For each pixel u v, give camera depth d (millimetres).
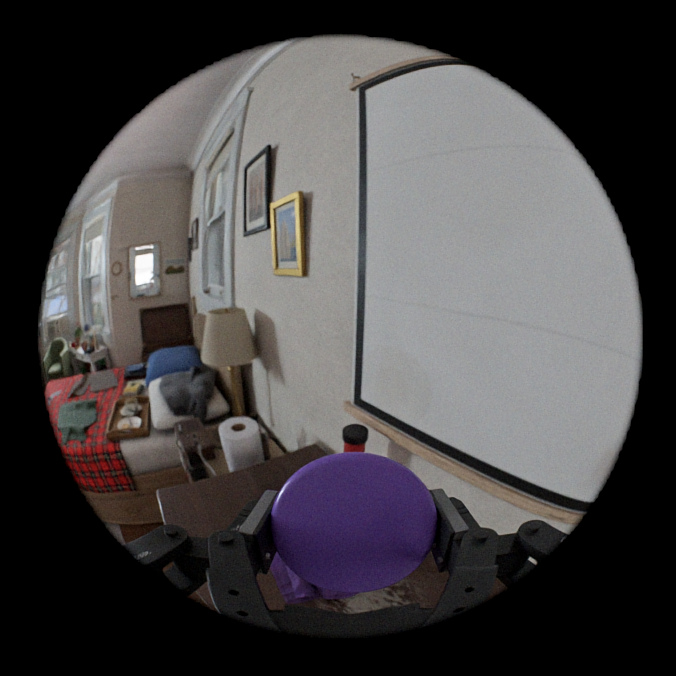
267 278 902
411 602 252
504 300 301
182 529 58
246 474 588
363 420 557
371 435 581
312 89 548
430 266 386
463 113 263
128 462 908
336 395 667
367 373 539
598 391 198
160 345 2466
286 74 649
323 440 759
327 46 435
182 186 2550
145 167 1977
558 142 160
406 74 301
